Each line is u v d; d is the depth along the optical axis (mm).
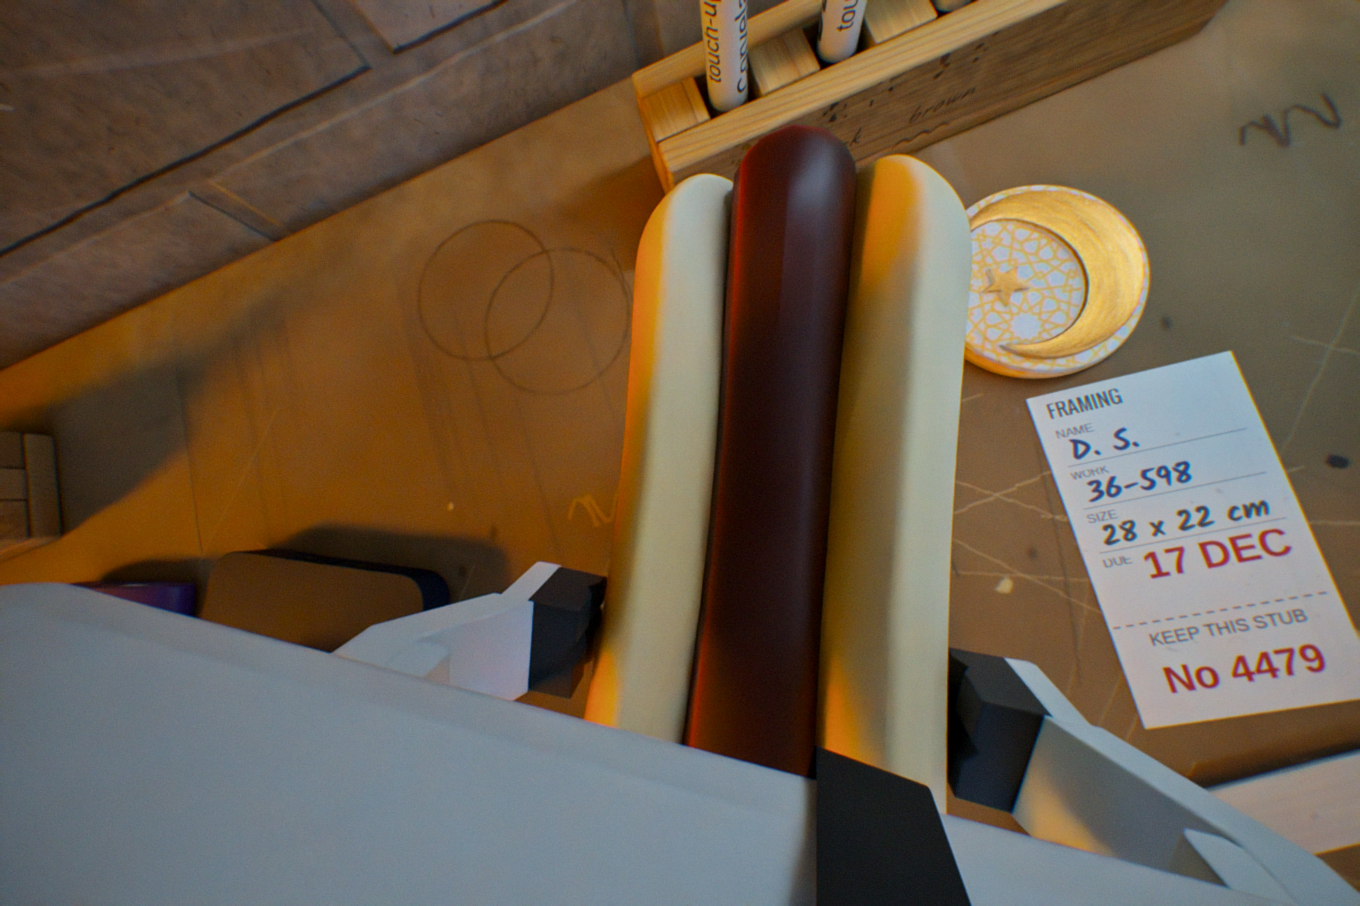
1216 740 159
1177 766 160
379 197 249
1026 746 71
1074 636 170
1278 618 160
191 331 260
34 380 275
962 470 183
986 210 182
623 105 231
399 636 67
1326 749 154
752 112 164
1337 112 177
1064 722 68
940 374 75
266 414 244
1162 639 165
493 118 241
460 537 216
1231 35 187
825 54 164
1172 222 182
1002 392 185
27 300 254
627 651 80
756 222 81
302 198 249
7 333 270
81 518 256
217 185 229
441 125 236
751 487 82
